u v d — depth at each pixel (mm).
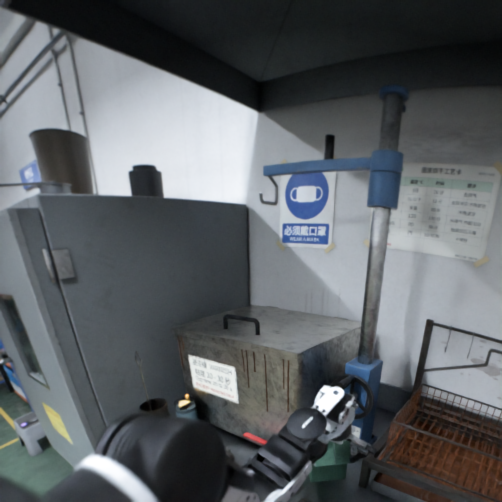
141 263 766
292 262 1046
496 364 893
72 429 889
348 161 549
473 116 576
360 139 722
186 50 527
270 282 1134
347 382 739
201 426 265
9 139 1449
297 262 1038
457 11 441
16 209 471
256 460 506
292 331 819
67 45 893
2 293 696
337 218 887
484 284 792
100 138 1118
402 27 501
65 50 928
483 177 643
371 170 529
